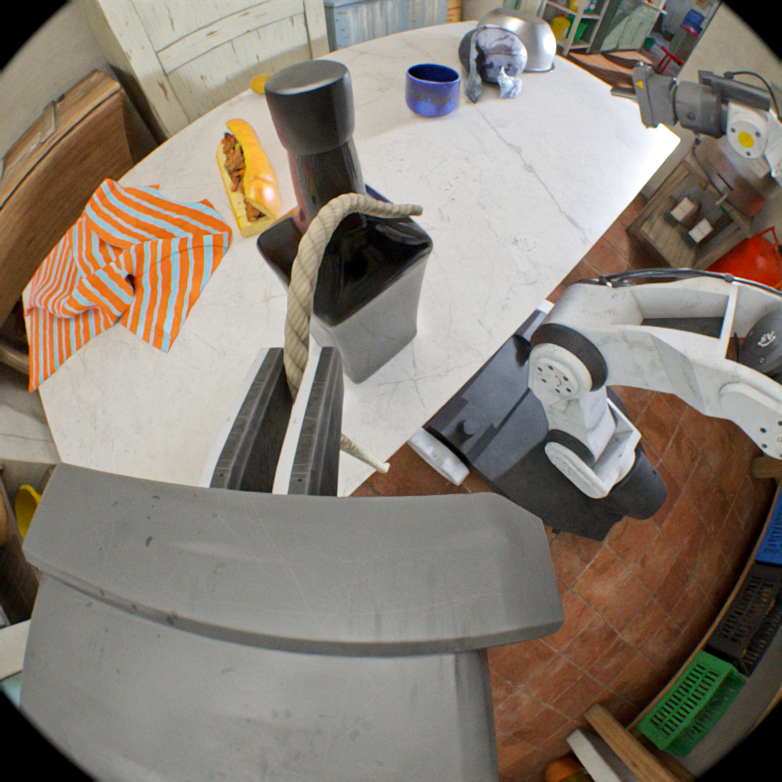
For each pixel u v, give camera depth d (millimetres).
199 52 475
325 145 105
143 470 306
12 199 334
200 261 359
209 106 655
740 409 222
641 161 441
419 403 329
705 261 956
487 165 408
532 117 449
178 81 513
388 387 333
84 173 498
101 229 367
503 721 762
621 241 1219
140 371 333
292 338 94
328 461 77
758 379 193
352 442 176
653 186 1222
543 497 815
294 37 618
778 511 707
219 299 354
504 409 847
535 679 811
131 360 336
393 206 159
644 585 887
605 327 385
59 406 319
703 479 976
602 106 486
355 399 329
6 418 681
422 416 327
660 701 567
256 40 554
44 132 323
